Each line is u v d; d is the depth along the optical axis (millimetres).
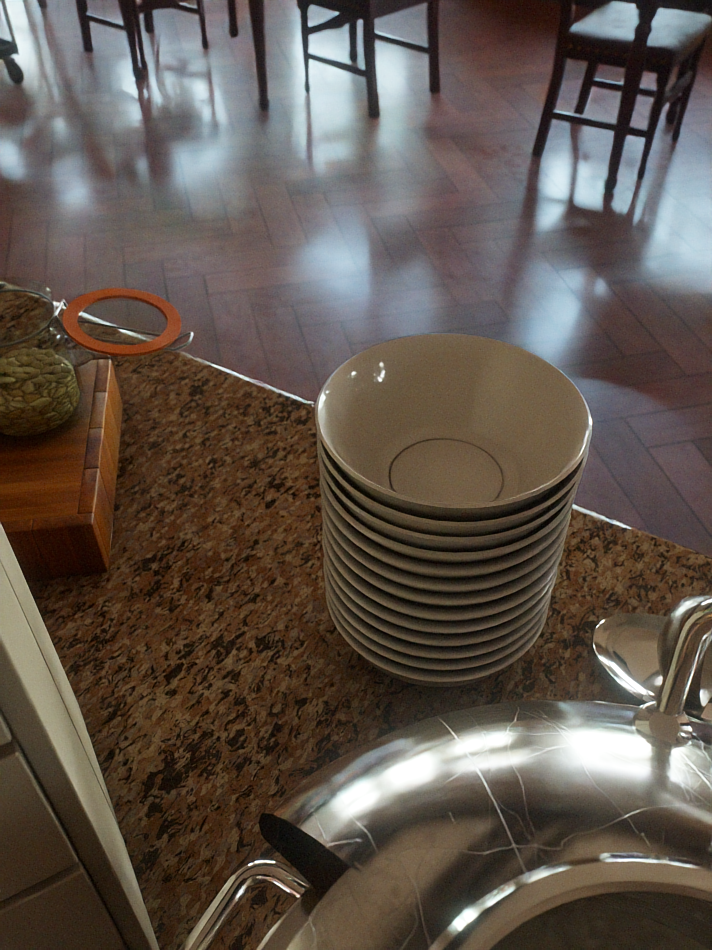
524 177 3290
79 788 309
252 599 634
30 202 3152
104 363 760
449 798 266
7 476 653
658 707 294
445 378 522
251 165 3386
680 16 3192
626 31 3096
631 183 3242
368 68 3612
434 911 234
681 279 2731
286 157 3440
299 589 641
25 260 2843
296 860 300
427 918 232
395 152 3470
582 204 3120
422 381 522
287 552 668
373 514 443
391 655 509
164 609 628
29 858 295
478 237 2946
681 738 289
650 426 2202
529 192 3196
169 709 567
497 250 2879
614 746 283
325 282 2736
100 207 3123
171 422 785
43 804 280
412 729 311
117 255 2867
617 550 668
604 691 575
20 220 3049
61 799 290
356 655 597
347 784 285
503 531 430
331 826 268
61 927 335
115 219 3055
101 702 572
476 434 522
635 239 2925
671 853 244
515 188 3221
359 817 267
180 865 494
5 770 260
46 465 662
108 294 660
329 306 2632
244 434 772
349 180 3283
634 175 3292
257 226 3014
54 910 325
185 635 611
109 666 592
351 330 2535
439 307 2624
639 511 1980
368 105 3715
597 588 640
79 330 621
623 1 4786
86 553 636
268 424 783
